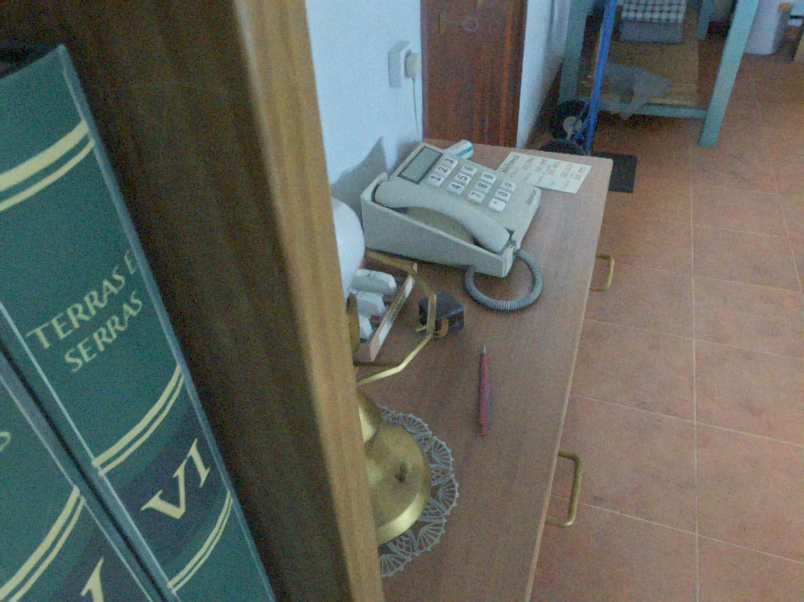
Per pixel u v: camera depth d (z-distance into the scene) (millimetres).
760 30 3644
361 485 195
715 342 1813
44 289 103
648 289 2018
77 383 114
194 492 157
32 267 100
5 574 104
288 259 121
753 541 1331
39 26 106
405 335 752
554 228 923
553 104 3252
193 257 130
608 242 2237
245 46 95
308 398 148
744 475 1459
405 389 683
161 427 139
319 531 191
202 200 118
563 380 683
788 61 3613
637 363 1760
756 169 2614
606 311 1942
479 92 1678
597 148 2830
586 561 1313
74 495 119
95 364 117
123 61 104
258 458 175
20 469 104
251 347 143
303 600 233
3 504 101
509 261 823
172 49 99
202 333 146
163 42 99
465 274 825
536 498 570
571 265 849
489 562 524
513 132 2275
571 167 1067
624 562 1308
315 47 761
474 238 844
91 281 111
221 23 93
